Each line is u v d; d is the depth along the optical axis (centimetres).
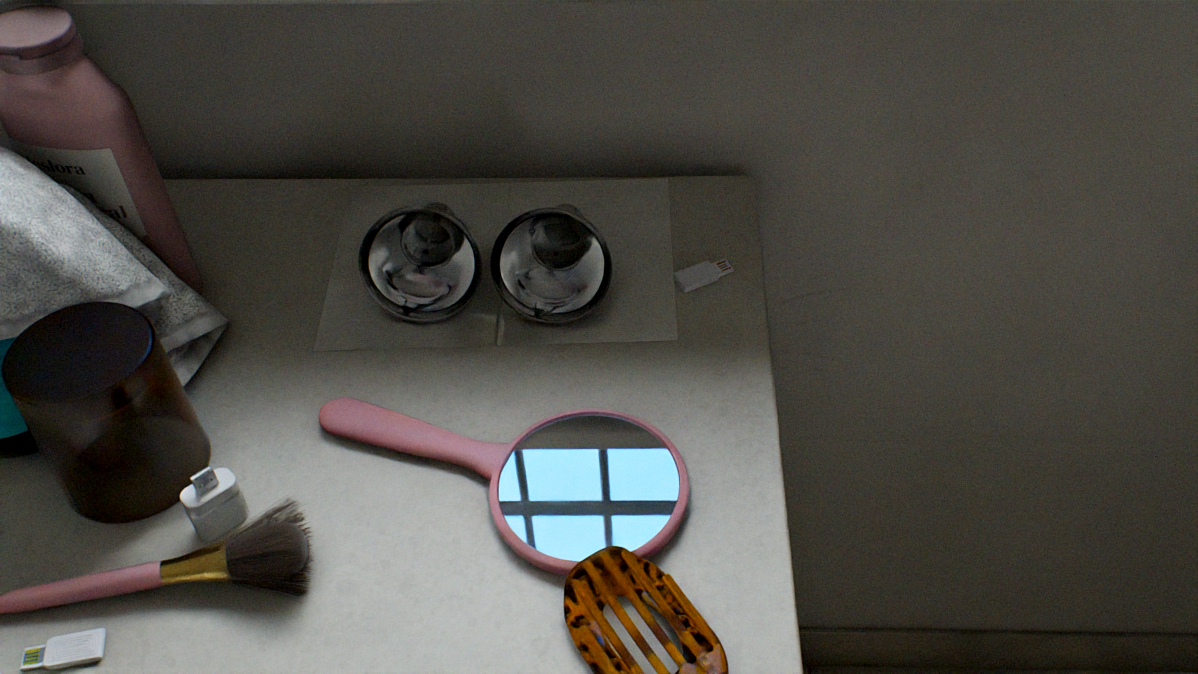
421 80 86.7
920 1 81.5
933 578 131.4
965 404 110.8
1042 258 97.8
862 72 85.5
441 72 86.1
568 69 85.7
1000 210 94.3
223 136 90.6
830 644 140.4
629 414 72.6
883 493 120.7
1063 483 118.9
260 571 64.6
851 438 114.7
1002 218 94.9
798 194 93.5
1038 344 105.0
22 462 72.8
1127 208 94.0
